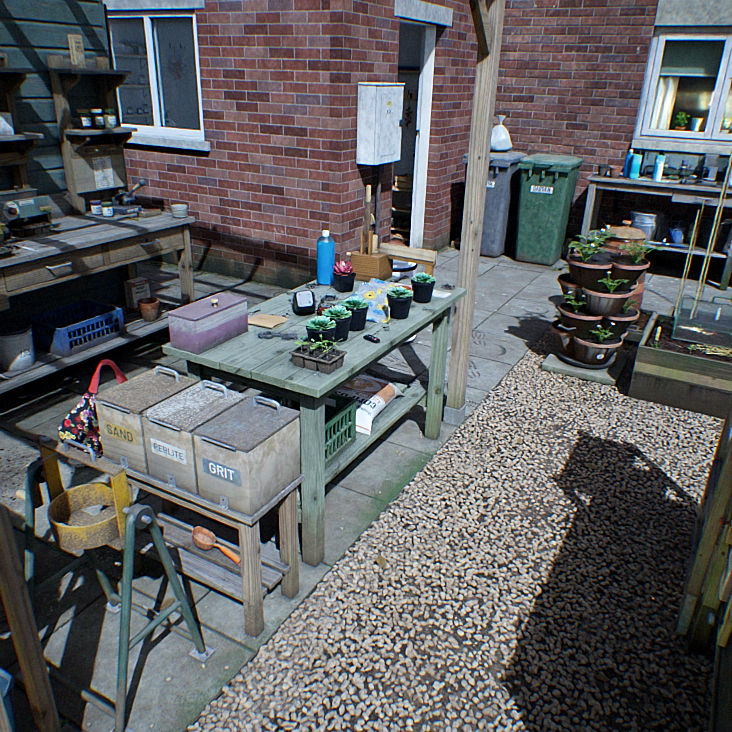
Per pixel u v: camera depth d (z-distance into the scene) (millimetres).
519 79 6459
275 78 4794
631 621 2183
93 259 3280
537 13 6178
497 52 2692
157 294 5183
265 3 4625
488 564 2440
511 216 6555
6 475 2850
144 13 5190
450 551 2504
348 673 1978
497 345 4409
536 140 6581
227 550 2173
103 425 2069
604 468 3055
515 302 5267
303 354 2117
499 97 6610
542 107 6445
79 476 2862
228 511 1894
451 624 2151
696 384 3535
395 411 2995
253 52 4809
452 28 5888
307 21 4518
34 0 3314
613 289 3802
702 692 1945
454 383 3302
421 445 3192
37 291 3697
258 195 5237
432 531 2599
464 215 2967
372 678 1959
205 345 2234
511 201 6428
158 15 5131
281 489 1983
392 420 2917
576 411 3569
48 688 1573
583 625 2174
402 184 7062
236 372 2143
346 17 4425
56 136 3585
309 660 2003
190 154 5431
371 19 4698
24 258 2917
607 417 3511
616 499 2833
